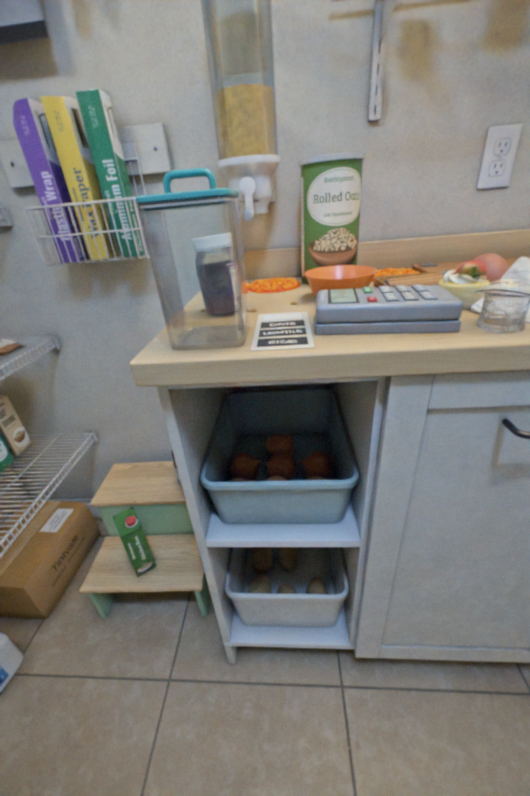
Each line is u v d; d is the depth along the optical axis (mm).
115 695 886
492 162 750
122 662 950
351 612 790
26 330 1026
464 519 578
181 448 554
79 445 1131
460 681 855
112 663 950
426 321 451
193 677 906
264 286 756
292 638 864
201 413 679
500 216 806
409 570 656
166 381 458
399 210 812
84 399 1141
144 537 950
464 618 727
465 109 713
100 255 822
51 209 775
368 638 780
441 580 665
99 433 1211
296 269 878
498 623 729
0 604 1047
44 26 650
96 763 777
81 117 758
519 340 411
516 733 766
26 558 1064
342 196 668
